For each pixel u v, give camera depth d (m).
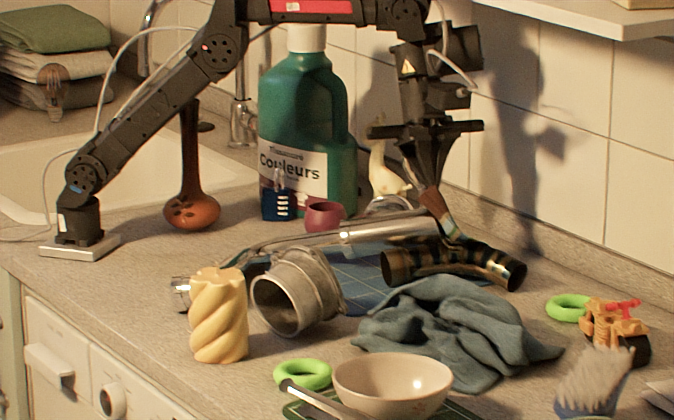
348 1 2.244
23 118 3.095
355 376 1.888
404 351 2.045
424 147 2.256
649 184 2.191
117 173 2.344
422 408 1.802
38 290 2.320
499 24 2.388
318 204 2.458
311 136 2.507
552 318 2.174
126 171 3.009
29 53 3.128
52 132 3.004
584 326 2.083
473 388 1.955
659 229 2.191
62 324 2.355
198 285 2.007
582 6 1.891
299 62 2.494
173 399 2.097
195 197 2.475
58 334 2.372
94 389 2.299
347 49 2.732
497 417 1.893
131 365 2.184
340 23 2.256
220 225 2.519
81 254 2.365
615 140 2.235
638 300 2.036
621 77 2.197
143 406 2.172
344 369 1.876
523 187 2.412
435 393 1.802
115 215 2.562
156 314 2.181
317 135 2.512
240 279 2.015
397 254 2.250
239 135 2.897
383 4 2.244
